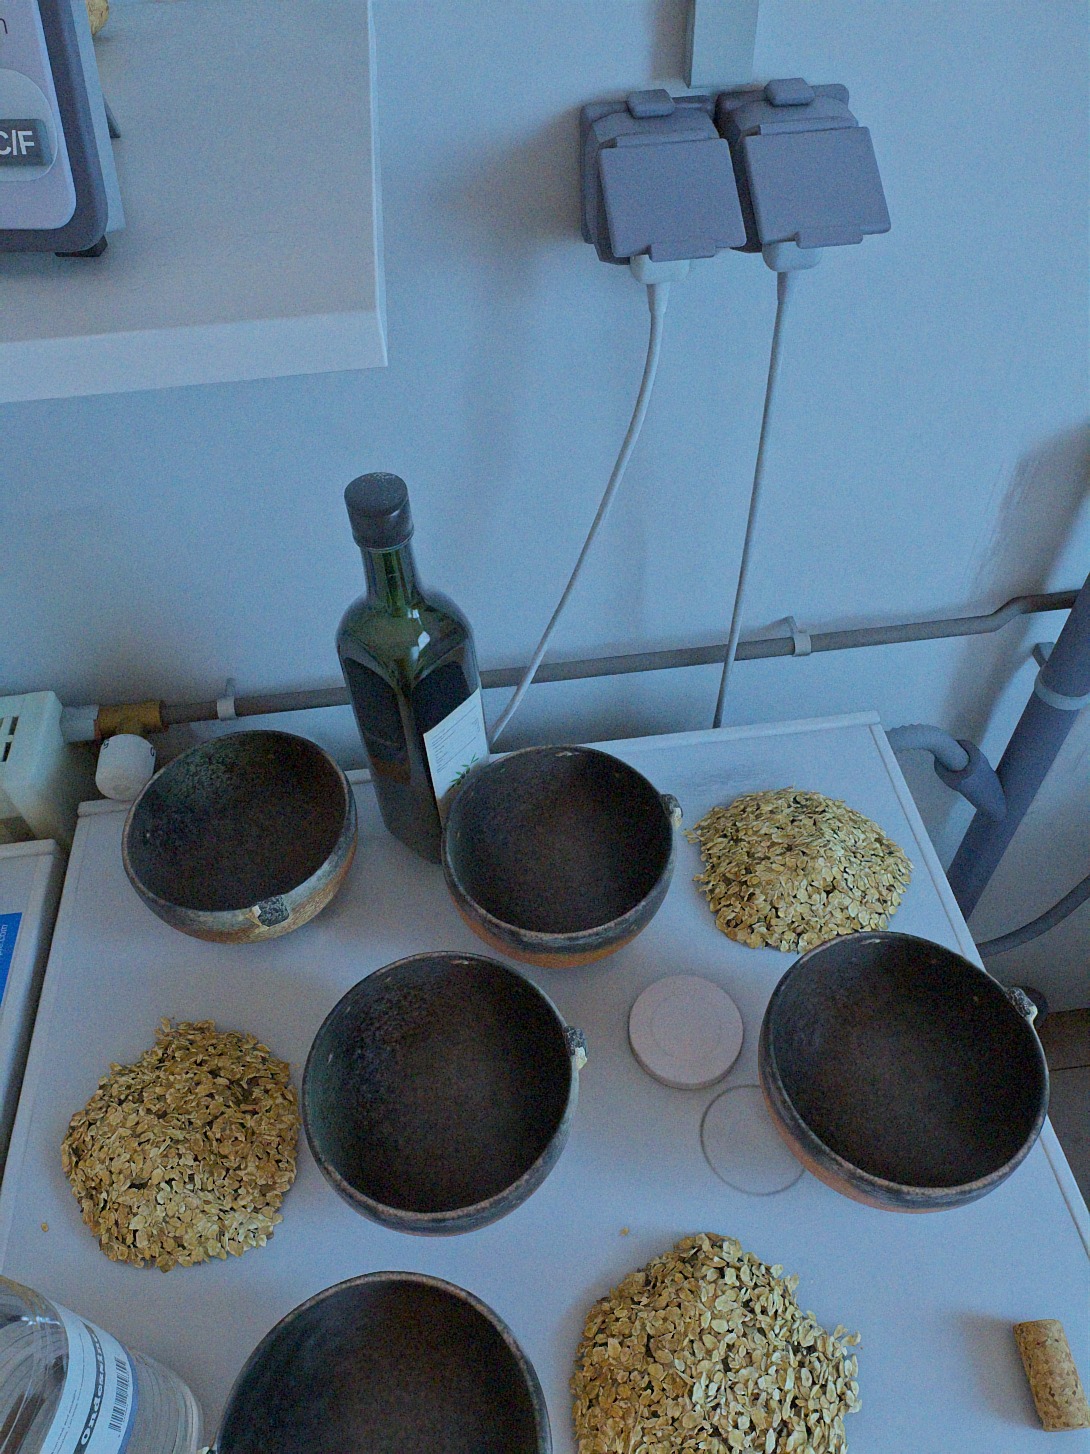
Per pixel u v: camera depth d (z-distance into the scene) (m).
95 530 0.693
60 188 0.285
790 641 0.811
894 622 0.855
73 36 0.273
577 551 0.757
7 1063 0.645
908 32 0.526
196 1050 0.625
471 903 0.611
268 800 0.732
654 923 0.693
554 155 0.550
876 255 0.614
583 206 0.560
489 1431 0.499
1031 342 0.671
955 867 1.080
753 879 0.686
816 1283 0.553
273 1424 0.485
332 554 0.732
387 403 0.648
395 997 0.604
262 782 0.728
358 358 0.299
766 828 0.710
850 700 0.925
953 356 0.672
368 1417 0.510
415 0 0.490
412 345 0.621
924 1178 0.561
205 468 0.667
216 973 0.679
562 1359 0.534
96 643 0.768
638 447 0.695
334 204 0.332
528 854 0.712
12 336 0.286
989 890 1.224
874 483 0.743
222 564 0.727
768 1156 0.595
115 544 0.703
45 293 0.301
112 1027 0.658
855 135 0.508
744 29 0.502
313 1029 0.653
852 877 0.685
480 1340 0.502
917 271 0.624
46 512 0.678
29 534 0.689
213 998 0.668
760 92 0.532
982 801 0.960
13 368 0.289
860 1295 0.548
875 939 0.592
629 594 0.795
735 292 0.620
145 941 0.696
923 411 0.701
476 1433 0.502
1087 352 0.682
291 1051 0.644
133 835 0.662
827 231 0.492
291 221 0.325
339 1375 0.509
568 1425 0.516
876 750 0.779
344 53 0.417
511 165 0.551
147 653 0.781
